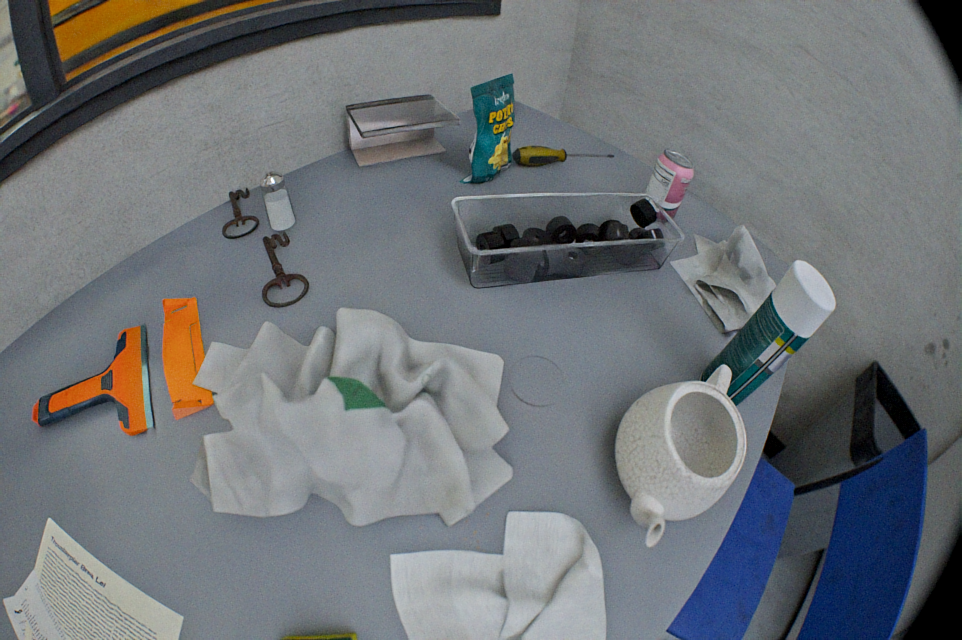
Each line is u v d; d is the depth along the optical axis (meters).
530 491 0.300
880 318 0.475
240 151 0.551
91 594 0.189
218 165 0.538
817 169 0.528
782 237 0.696
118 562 0.222
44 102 0.287
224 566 0.243
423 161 0.639
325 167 0.628
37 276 0.383
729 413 0.257
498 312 0.427
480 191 0.581
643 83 0.818
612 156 0.659
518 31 0.757
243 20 0.390
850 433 0.475
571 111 1.059
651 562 0.246
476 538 0.274
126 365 0.353
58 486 0.253
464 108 0.828
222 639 0.199
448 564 0.258
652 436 0.256
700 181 0.840
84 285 0.463
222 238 0.507
